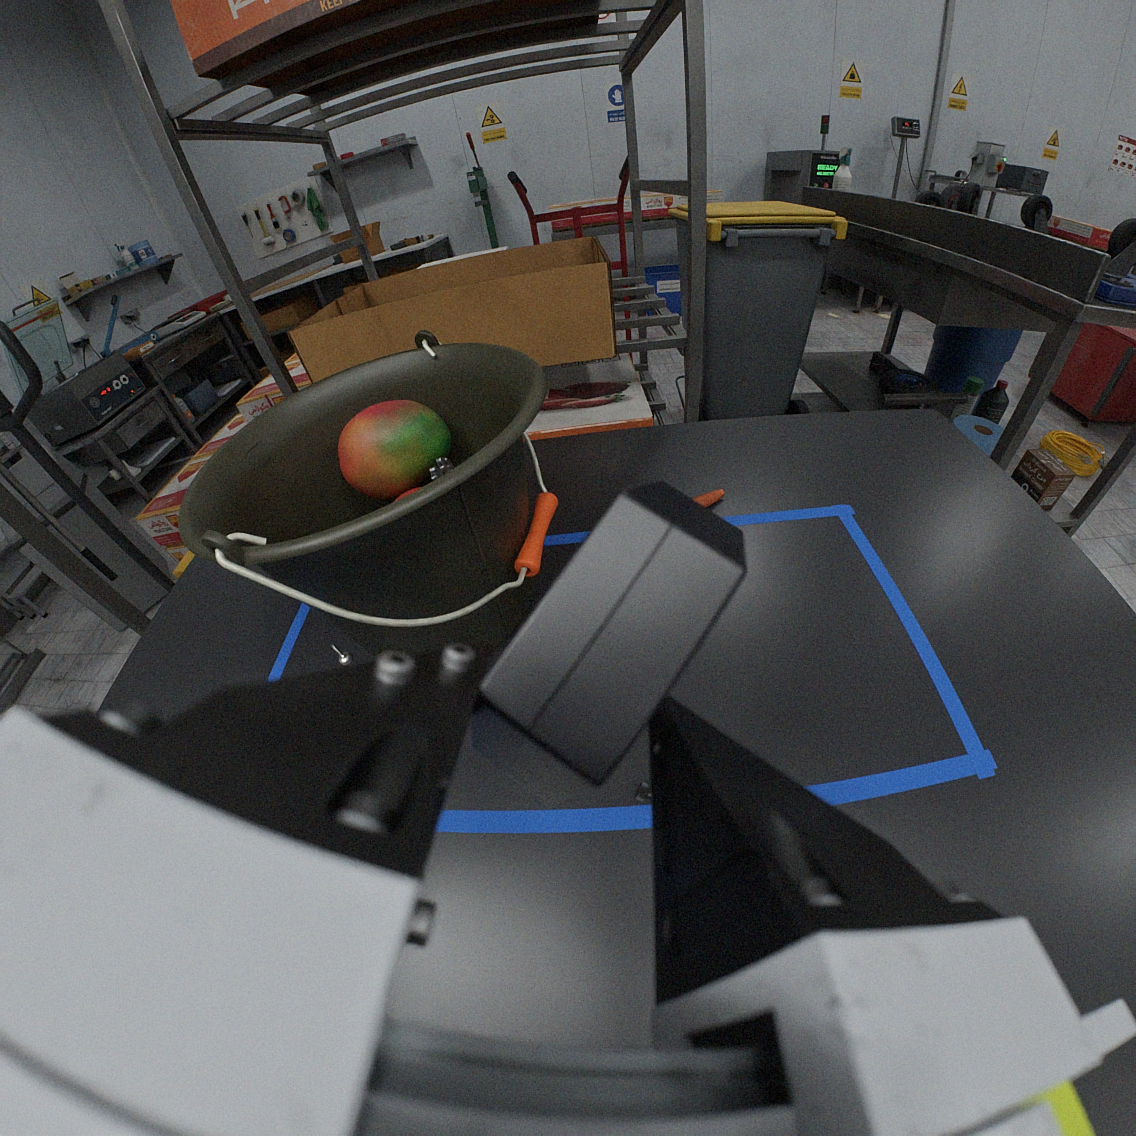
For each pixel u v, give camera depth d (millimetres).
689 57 406
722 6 1902
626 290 1061
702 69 417
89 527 1347
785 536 484
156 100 375
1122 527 1178
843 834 57
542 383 310
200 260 3101
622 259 1519
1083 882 198
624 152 2740
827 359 1879
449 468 419
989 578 396
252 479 362
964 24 1645
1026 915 199
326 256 883
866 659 365
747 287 1307
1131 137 1793
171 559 1926
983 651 343
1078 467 1385
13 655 1600
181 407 2694
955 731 303
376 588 293
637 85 2366
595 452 657
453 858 305
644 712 70
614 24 534
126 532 1572
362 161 2703
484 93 2404
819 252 1191
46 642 1647
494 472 298
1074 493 1341
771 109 2412
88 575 1131
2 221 1487
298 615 510
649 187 792
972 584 395
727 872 53
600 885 281
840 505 506
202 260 3105
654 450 640
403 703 59
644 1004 223
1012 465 1201
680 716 88
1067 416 1718
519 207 3065
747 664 384
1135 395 1417
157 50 1758
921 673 344
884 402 869
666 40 2114
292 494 410
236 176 2630
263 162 2589
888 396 862
